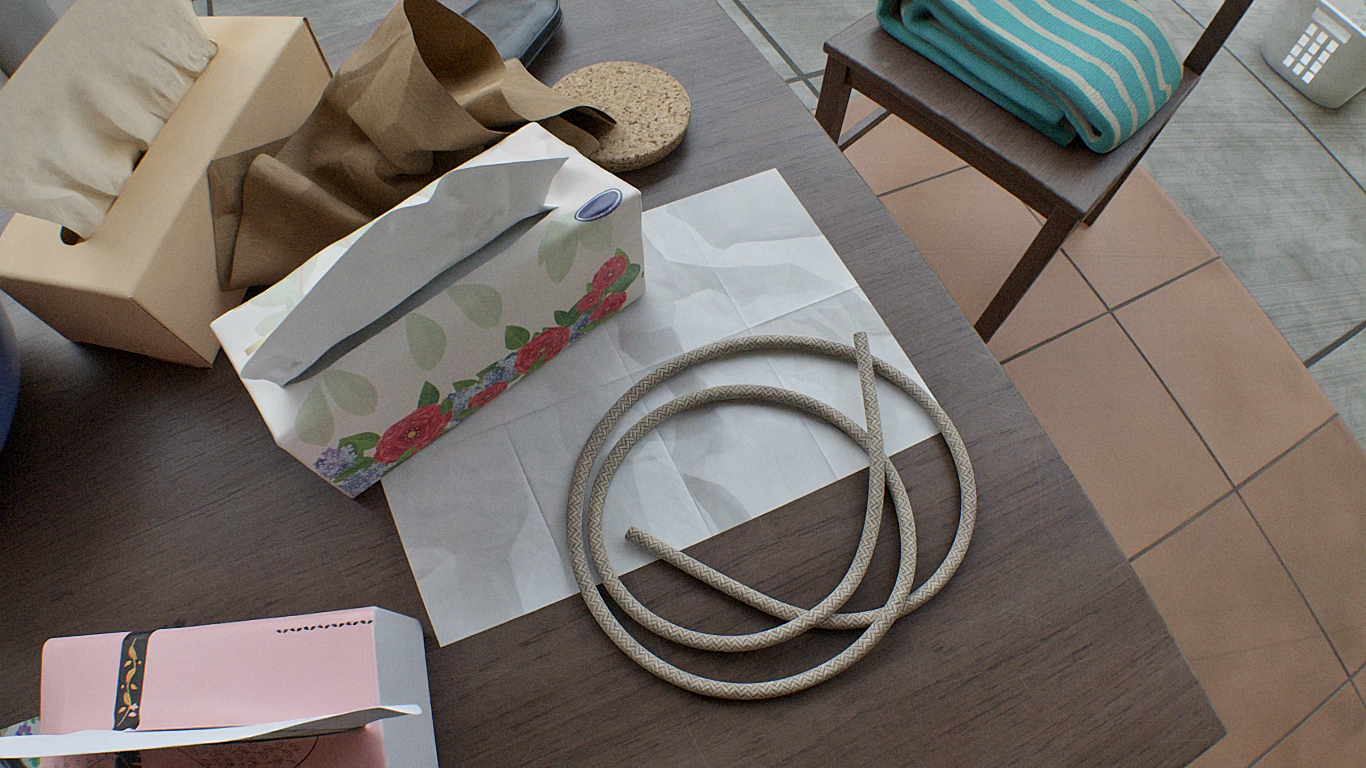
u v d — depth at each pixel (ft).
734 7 5.549
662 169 1.647
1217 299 4.423
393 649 1.043
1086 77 2.797
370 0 5.634
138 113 1.273
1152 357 4.225
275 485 1.318
